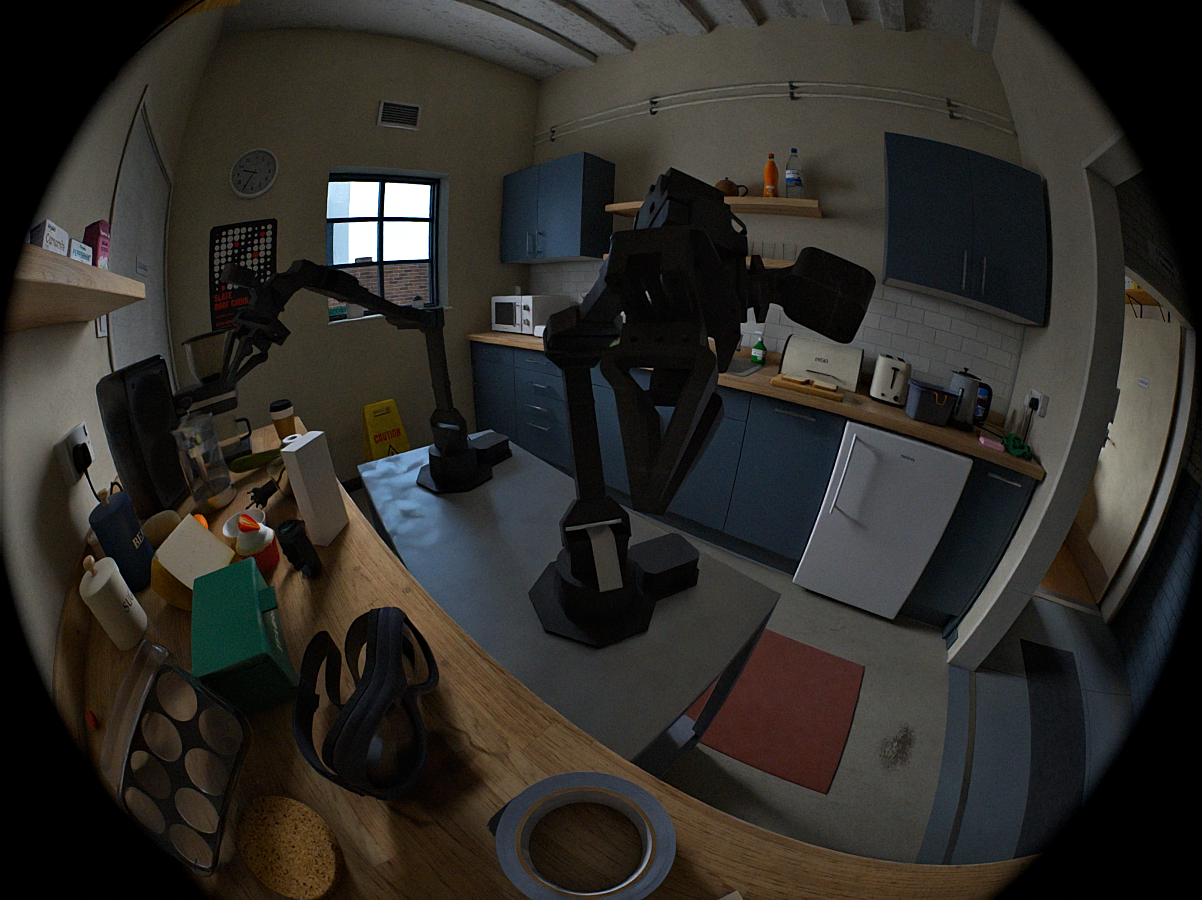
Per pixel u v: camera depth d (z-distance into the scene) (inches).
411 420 94.55
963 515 38.03
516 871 4.23
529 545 27.92
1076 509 20.10
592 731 14.36
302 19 22.29
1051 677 20.93
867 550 48.89
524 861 4.54
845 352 56.34
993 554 34.65
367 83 48.96
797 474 55.49
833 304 6.50
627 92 70.34
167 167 18.68
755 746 33.14
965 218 32.24
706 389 6.18
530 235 89.31
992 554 34.78
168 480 15.37
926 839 11.65
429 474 36.68
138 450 11.97
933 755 23.18
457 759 8.19
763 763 30.64
